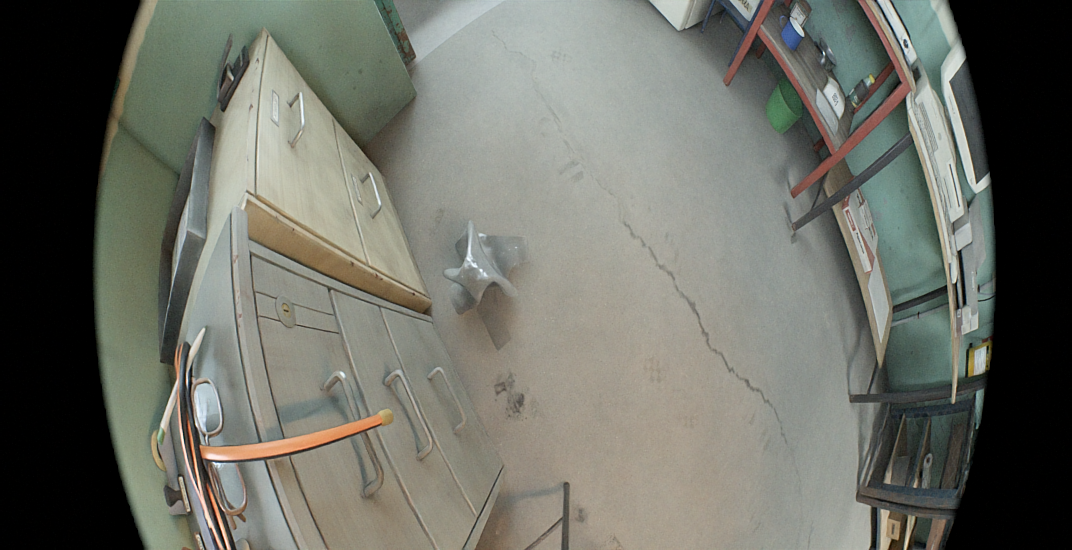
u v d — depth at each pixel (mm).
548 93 1033
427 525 314
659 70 1047
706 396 823
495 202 960
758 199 936
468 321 894
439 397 594
